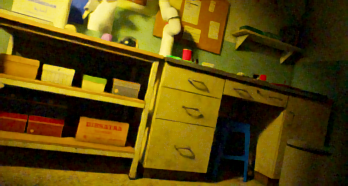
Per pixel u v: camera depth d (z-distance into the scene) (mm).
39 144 1430
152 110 1724
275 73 2745
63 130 1807
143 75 2093
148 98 1640
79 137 1596
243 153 2399
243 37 2447
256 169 2211
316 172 1547
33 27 1384
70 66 2002
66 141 1537
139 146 1639
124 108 2136
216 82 1799
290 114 2067
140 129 1634
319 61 2559
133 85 1730
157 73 1779
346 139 2179
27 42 1885
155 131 1657
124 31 2136
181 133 1725
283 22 2741
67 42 1811
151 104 1767
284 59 2702
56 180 1393
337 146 2236
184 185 1729
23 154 1685
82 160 1808
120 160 1992
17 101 1494
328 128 2341
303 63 2729
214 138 2519
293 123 2085
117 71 2136
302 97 2103
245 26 2382
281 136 2047
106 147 1589
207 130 1797
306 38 2757
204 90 1768
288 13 2758
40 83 1411
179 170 1737
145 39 2206
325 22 2583
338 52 2395
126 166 1876
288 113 2059
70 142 1533
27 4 1631
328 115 2226
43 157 1706
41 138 1491
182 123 1723
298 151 1594
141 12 2178
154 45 2238
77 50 1969
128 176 1680
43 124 1552
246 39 2583
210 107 1794
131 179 1632
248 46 2597
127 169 1814
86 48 1947
